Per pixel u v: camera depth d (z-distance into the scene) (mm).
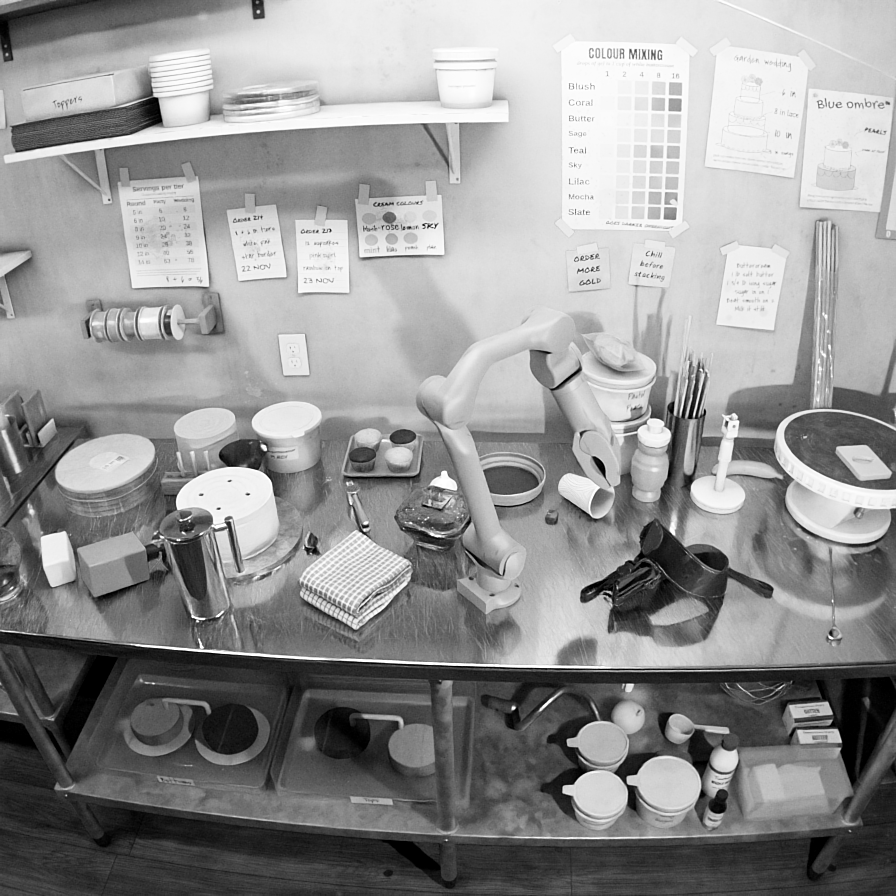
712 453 1878
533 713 1884
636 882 1856
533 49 1521
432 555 1588
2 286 1911
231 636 1403
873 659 1273
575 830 1696
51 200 1777
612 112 1577
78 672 2146
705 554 1477
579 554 1573
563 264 1786
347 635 1401
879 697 2069
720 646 1335
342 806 1777
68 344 2003
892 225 1631
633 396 1697
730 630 1366
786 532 1600
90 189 1758
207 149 1692
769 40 1447
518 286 1826
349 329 1923
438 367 1962
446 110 1438
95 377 2054
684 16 1444
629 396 1694
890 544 1543
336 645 1381
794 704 1882
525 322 1250
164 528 1351
